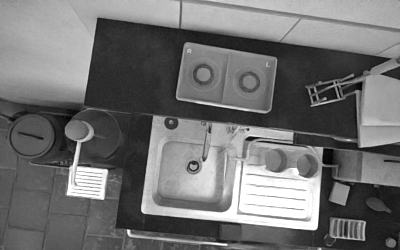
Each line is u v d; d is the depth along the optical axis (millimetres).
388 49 585
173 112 576
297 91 600
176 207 1345
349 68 613
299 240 1368
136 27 587
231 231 1317
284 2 474
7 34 760
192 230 1336
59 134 1728
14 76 1259
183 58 578
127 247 2128
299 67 605
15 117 2024
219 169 1542
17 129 1666
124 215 1320
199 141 1444
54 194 2125
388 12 470
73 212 2123
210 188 1529
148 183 1339
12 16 644
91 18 594
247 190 1376
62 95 1612
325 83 603
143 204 1327
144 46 585
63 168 2147
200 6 500
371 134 599
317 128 595
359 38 553
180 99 568
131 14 557
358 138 597
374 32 524
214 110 583
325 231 1381
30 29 708
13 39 793
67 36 727
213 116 581
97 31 580
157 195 1468
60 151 1736
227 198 1441
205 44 594
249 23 541
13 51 901
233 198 1361
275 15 504
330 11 486
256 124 586
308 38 576
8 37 781
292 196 1389
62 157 1881
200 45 571
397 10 462
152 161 1350
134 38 585
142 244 2137
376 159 1187
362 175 1176
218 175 1538
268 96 588
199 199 1519
